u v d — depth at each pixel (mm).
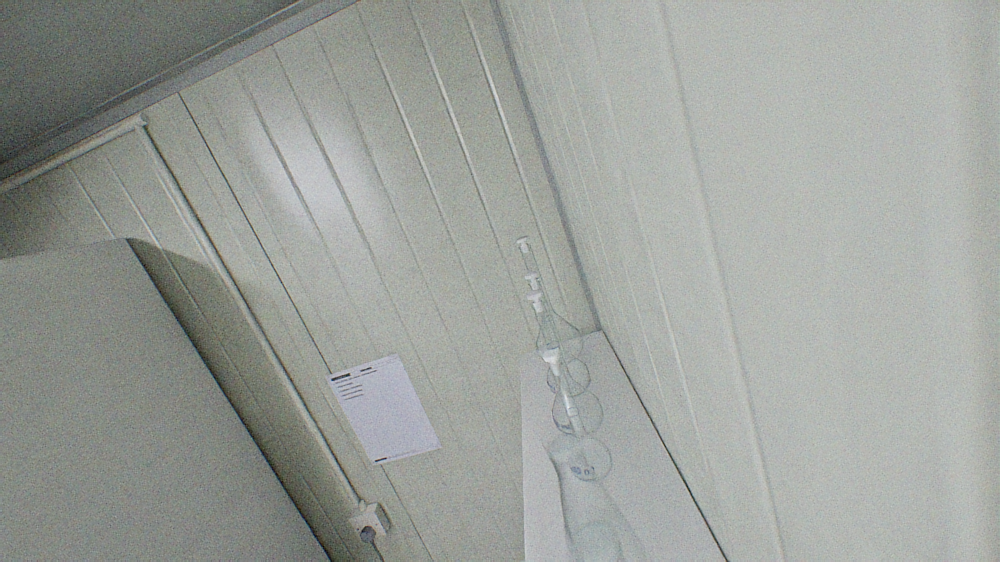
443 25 728
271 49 760
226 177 841
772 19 89
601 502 454
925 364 80
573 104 341
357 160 812
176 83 787
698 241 173
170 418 841
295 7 715
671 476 452
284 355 963
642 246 273
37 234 911
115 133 813
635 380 583
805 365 123
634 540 399
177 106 804
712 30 112
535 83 553
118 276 835
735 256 144
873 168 76
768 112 100
